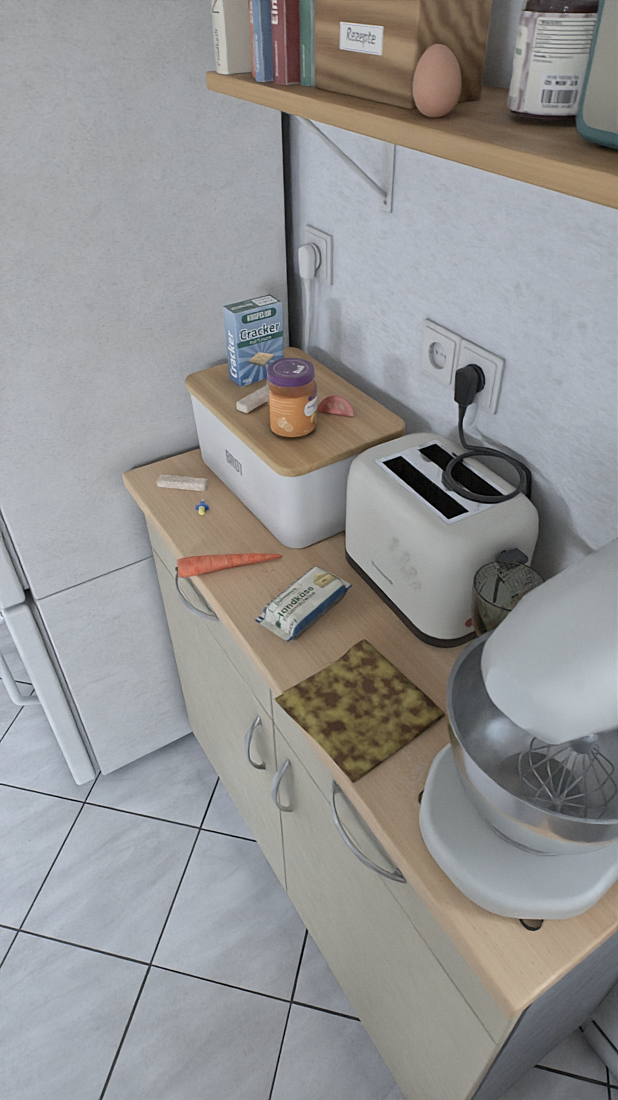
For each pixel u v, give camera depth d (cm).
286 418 100.5
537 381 86.9
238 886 158.5
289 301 133.2
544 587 56.3
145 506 118.6
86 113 94.1
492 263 86.3
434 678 90.0
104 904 155.8
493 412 94.9
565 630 52.3
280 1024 138.1
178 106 99.6
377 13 65.1
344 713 85.4
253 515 116.2
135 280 110.2
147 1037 136.7
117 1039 136.5
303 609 93.6
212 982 143.9
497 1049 77.0
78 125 94.4
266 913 154.0
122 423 123.1
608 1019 127.1
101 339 112.6
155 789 176.9
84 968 146.1
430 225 93.3
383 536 92.6
